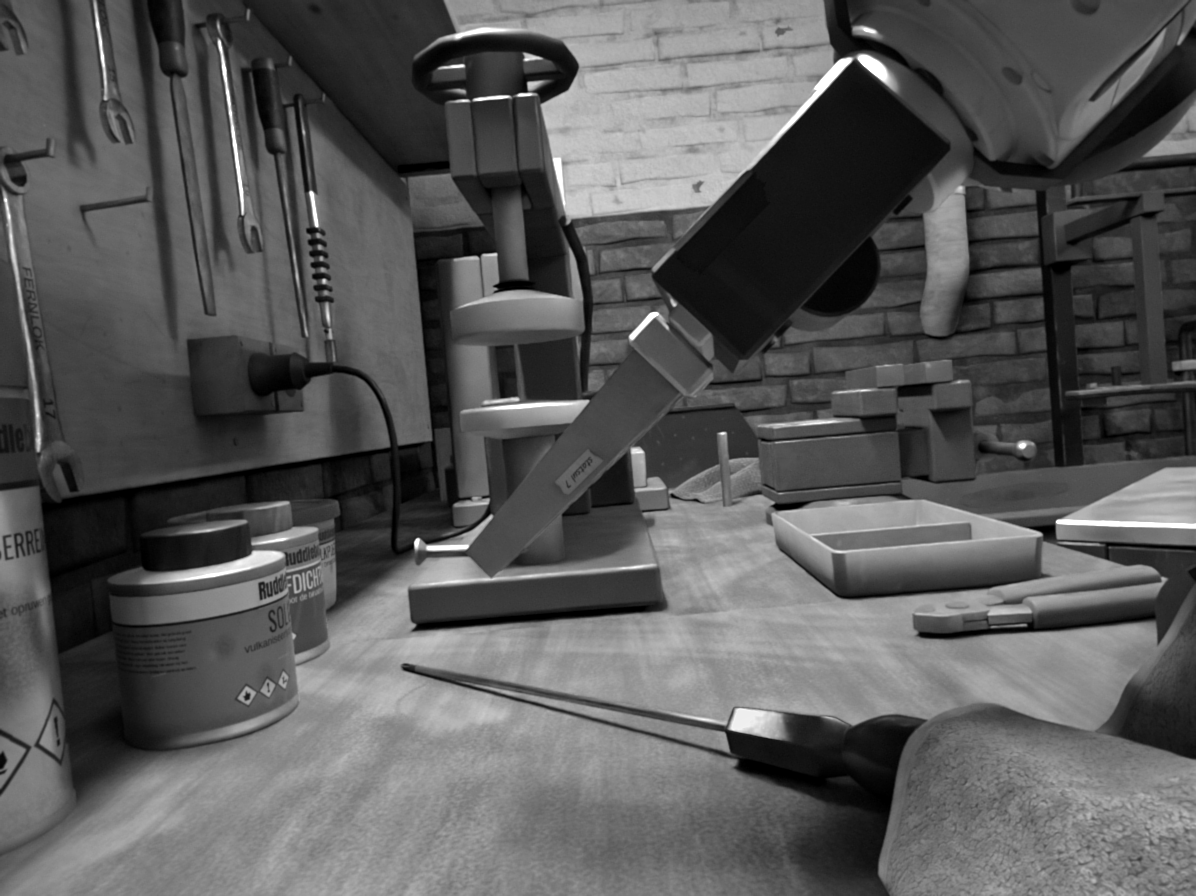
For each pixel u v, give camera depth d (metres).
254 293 0.876
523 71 0.541
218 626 0.350
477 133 0.510
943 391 0.768
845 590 0.498
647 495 1.002
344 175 1.233
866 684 0.351
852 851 0.224
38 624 0.283
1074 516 0.646
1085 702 0.311
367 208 1.344
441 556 0.269
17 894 0.239
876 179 0.205
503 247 0.543
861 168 0.206
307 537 0.471
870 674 0.363
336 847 0.251
